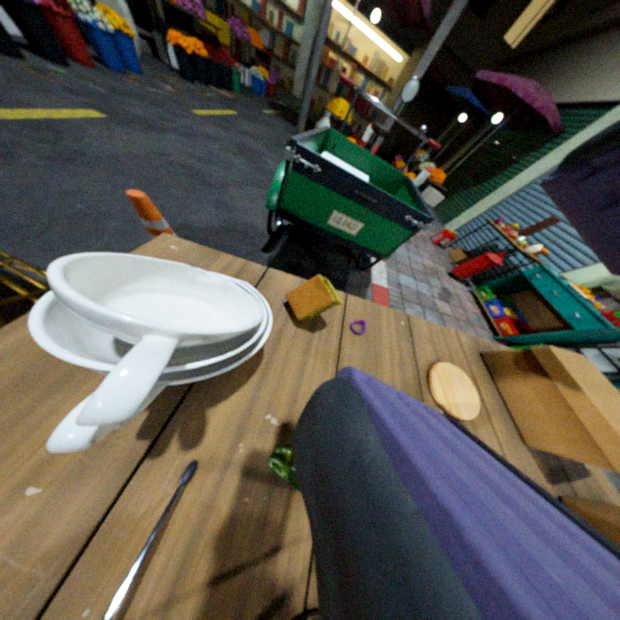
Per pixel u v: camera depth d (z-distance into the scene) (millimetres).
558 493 208
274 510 111
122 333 53
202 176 1495
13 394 97
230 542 98
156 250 178
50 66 1504
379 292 1574
